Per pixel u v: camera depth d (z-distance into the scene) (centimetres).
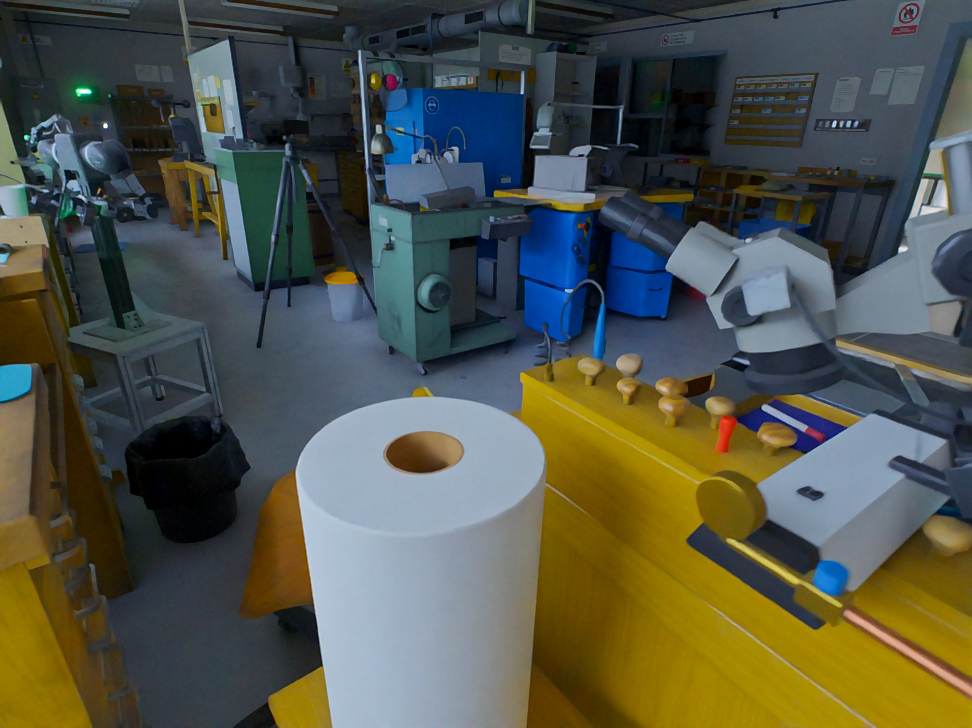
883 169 513.3
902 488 43.1
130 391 219.8
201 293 448.6
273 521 121.7
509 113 425.9
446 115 396.0
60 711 58.4
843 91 524.9
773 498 40.5
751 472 52.4
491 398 287.5
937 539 40.7
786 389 58.8
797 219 378.1
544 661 85.4
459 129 375.4
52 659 56.1
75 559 80.8
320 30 823.8
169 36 808.1
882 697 43.3
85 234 660.2
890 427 50.5
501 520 43.6
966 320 52.3
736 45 595.1
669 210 369.7
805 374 58.2
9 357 126.8
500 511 43.6
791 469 44.0
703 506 36.5
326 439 52.9
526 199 333.2
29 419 65.2
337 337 363.8
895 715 42.8
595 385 69.3
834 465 44.6
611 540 65.5
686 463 53.8
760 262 57.0
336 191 1027.3
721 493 35.1
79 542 74.8
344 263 519.4
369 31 822.5
